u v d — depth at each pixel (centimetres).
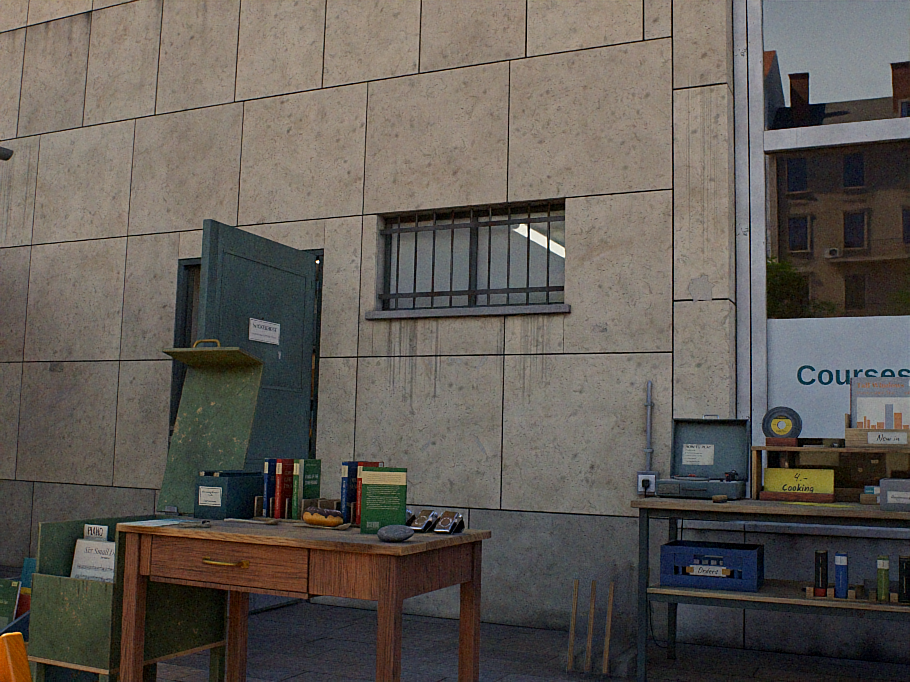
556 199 551.1
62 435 687.3
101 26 714.5
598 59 545.9
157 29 690.1
